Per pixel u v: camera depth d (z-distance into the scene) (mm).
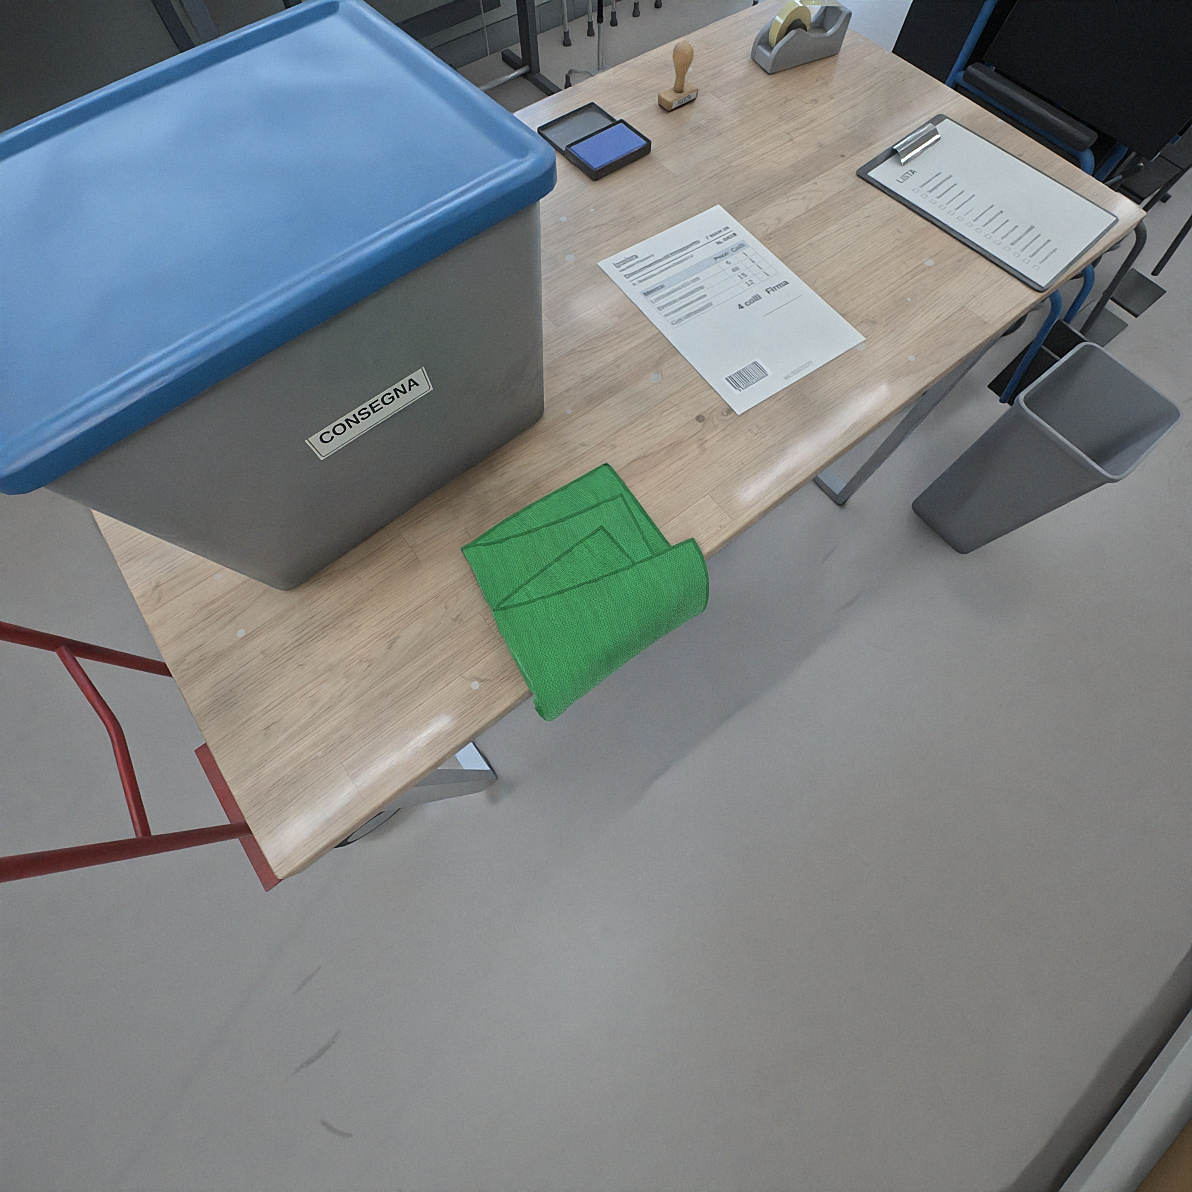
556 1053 1114
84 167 353
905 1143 1060
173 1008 1135
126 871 1226
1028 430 1127
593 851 1248
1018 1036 1122
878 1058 1110
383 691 502
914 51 1213
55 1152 1044
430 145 358
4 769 1301
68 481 299
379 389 407
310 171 349
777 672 1393
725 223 716
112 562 1492
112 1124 1062
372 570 544
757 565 1495
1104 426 1237
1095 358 1175
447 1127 1069
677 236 707
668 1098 1088
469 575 542
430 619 527
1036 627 1436
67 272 319
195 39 1736
